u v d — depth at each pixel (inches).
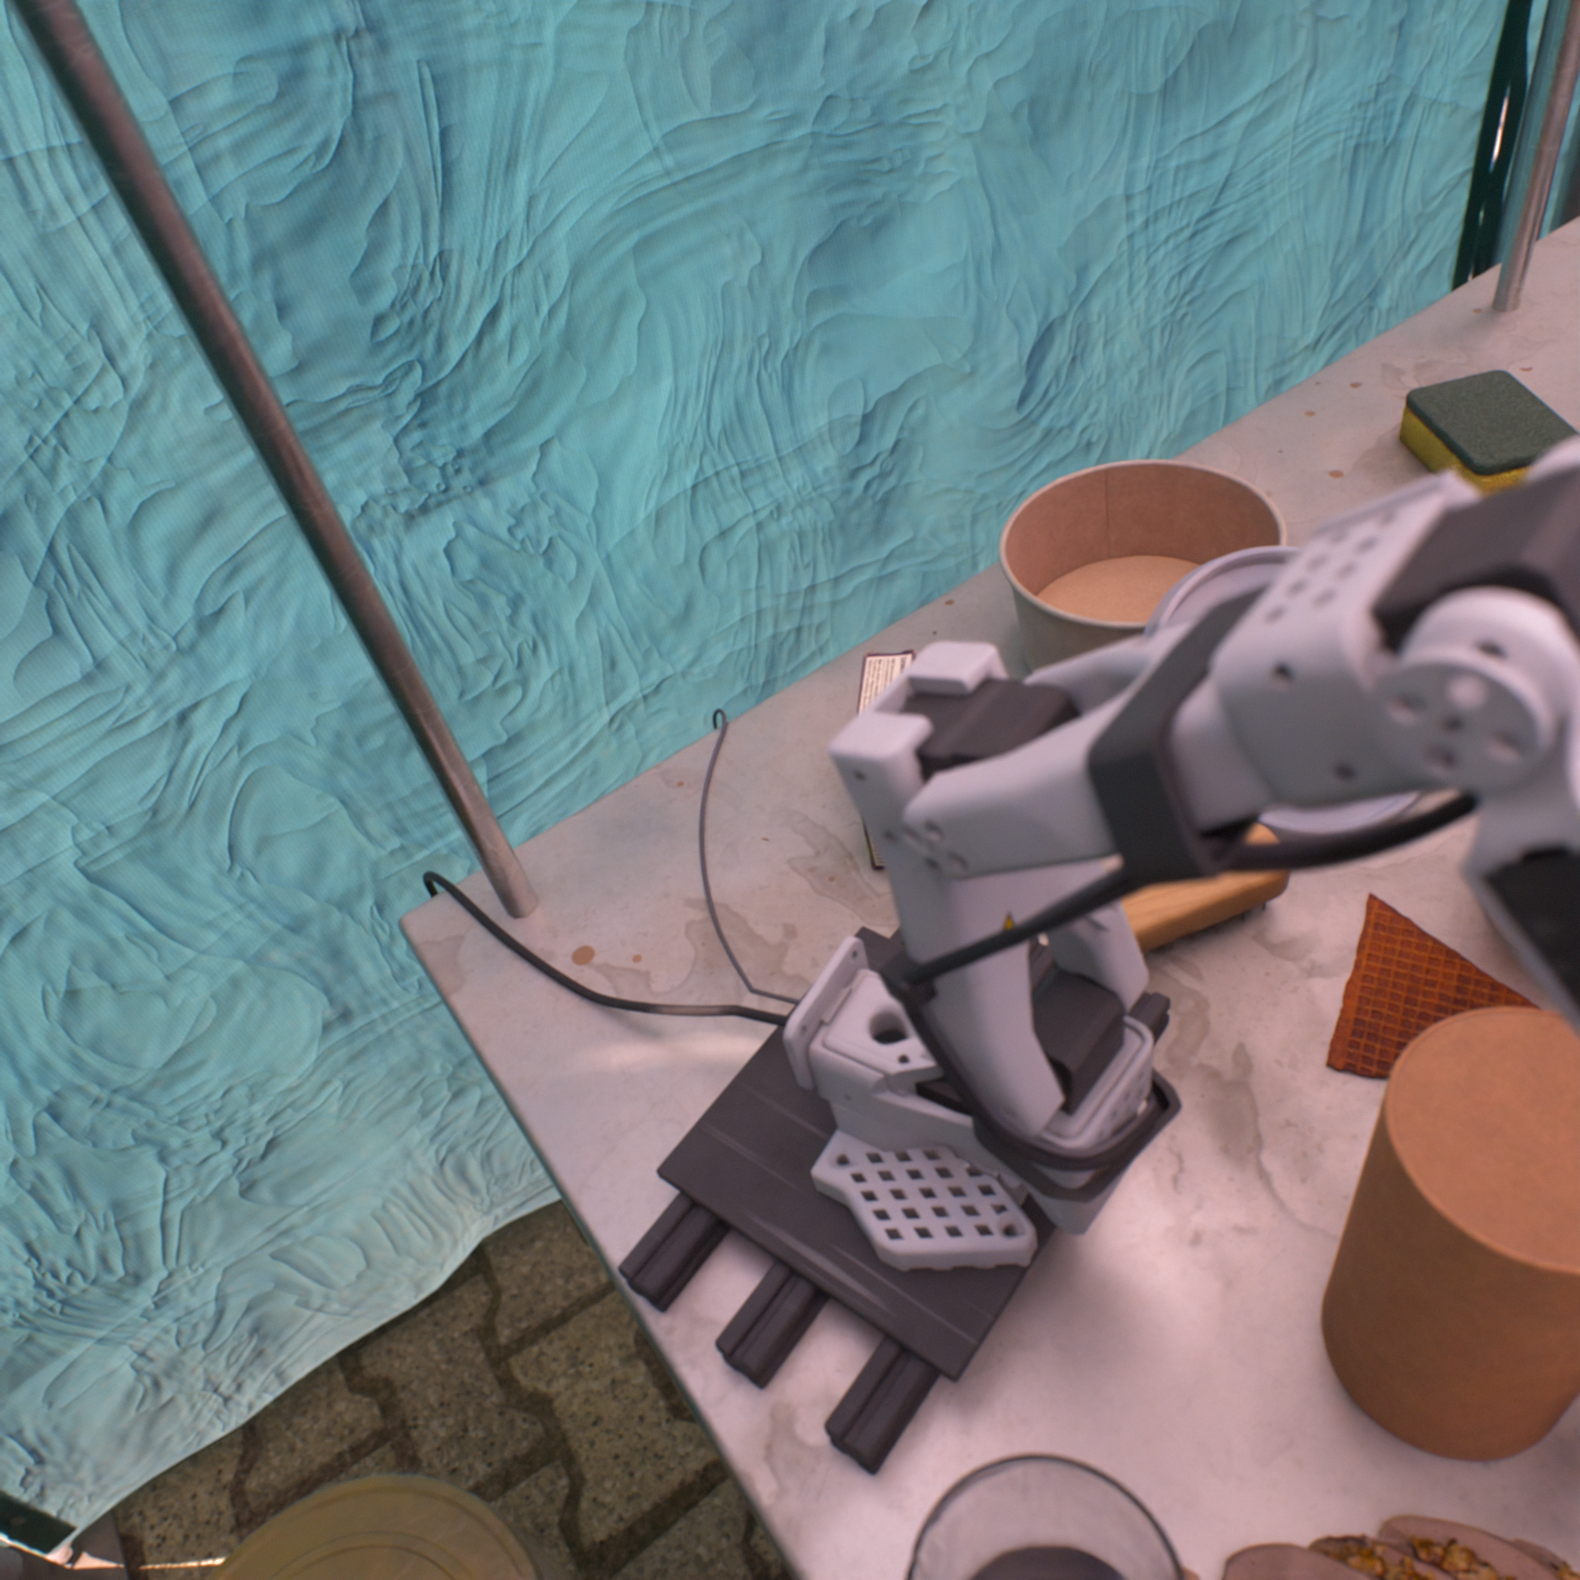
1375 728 7.55
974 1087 14.39
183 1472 51.73
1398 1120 13.83
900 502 44.85
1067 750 10.20
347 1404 52.44
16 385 27.77
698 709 45.40
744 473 41.11
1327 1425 17.23
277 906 39.36
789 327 38.86
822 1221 19.40
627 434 37.33
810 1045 18.36
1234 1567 16.14
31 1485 46.25
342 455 33.08
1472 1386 14.94
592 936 25.52
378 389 32.57
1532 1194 13.04
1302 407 33.78
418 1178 49.97
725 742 28.78
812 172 36.66
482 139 30.55
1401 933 22.15
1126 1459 17.38
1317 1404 17.42
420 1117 47.64
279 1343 49.76
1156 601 28.86
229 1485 51.12
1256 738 8.72
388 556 35.36
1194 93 42.00
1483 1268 13.08
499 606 38.08
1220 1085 20.91
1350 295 52.83
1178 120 42.31
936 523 46.72
